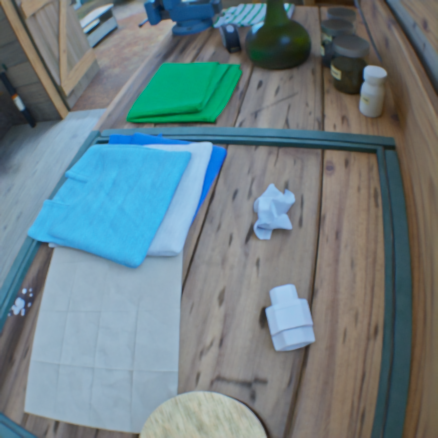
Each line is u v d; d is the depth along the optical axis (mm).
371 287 335
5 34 1798
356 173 435
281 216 405
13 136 2574
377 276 341
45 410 306
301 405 277
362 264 354
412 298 314
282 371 302
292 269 370
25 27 1858
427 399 230
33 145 2364
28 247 456
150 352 338
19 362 351
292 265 373
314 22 778
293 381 294
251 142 501
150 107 591
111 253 398
